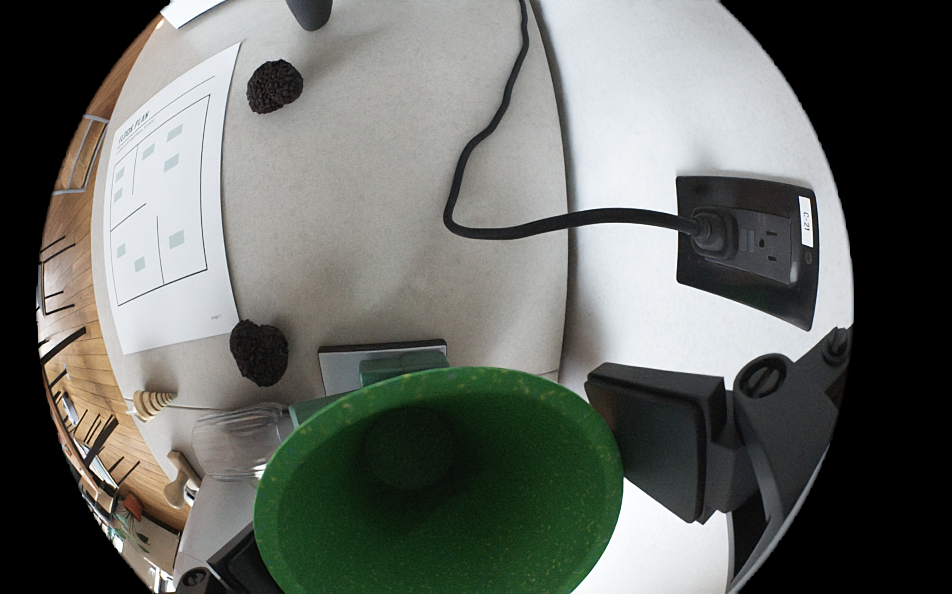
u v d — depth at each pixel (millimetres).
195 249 153
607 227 203
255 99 117
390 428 130
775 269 56
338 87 153
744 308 85
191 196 141
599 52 134
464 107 181
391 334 214
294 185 168
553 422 57
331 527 58
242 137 143
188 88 100
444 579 58
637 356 183
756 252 69
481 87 178
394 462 126
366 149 174
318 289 192
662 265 152
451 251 209
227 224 159
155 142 105
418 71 164
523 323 239
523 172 206
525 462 80
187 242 149
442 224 202
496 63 173
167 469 178
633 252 179
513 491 84
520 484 82
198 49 81
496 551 67
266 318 186
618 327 205
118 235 112
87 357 498
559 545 53
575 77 178
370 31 140
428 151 185
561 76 196
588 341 246
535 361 254
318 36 130
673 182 125
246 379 191
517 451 83
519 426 72
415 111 174
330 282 193
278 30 113
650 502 141
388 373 180
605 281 216
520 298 233
